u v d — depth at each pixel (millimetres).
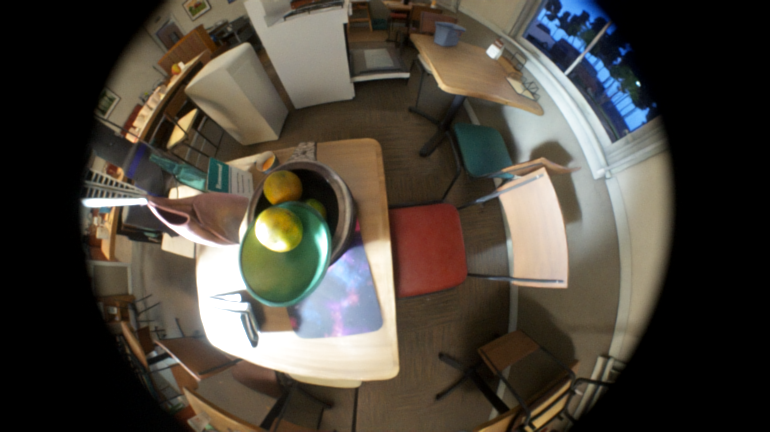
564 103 416
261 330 284
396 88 1515
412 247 620
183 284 871
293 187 268
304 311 307
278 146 1295
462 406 628
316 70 1024
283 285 209
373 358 279
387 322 309
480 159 745
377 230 367
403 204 723
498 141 787
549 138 599
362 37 2007
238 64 576
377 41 1941
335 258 276
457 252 622
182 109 1007
